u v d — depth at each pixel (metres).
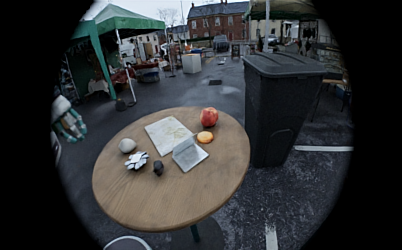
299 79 1.024
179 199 0.370
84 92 5.036
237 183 0.394
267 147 1.485
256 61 1.197
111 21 3.142
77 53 4.466
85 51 4.833
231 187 0.385
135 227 0.313
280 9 3.740
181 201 0.364
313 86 1.066
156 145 0.567
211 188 0.389
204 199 0.364
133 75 5.763
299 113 1.220
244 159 0.467
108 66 4.660
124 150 0.524
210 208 0.341
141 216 0.334
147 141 0.610
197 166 0.463
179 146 0.475
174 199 0.371
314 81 1.039
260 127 1.340
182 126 0.672
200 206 0.348
